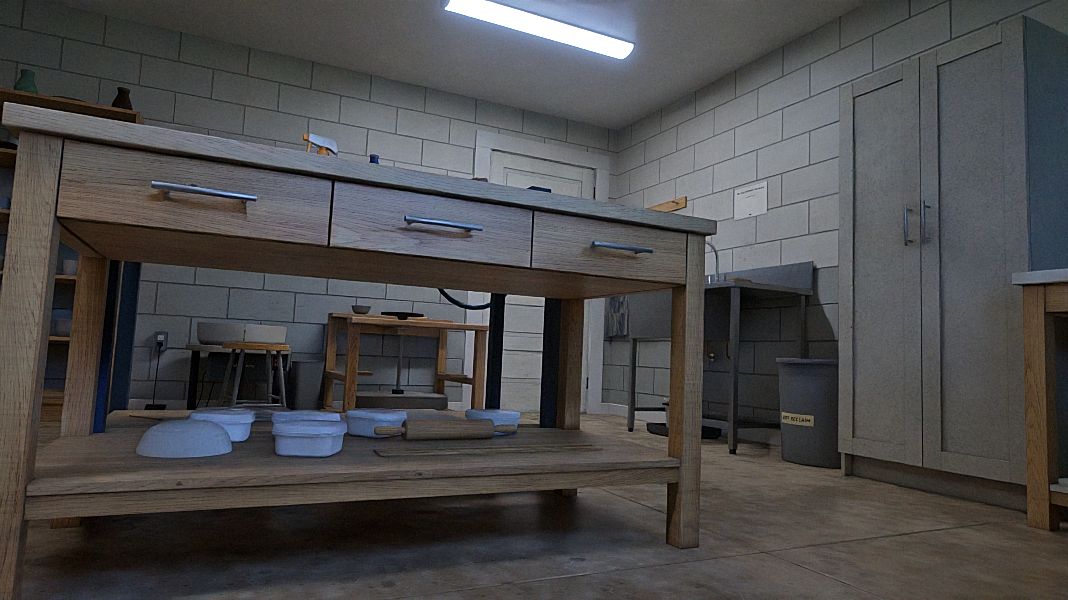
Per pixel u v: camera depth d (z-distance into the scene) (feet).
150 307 13.198
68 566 4.323
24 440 3.479
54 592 3.879
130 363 7.193
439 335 15.518
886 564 5.168
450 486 4.540
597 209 5.086
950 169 8.253
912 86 8.775
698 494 5.438
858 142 9.491
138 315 13.098
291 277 14.423
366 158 15.315
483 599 4.066
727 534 5.861
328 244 4.298
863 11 11.549
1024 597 4.540
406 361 15.450
